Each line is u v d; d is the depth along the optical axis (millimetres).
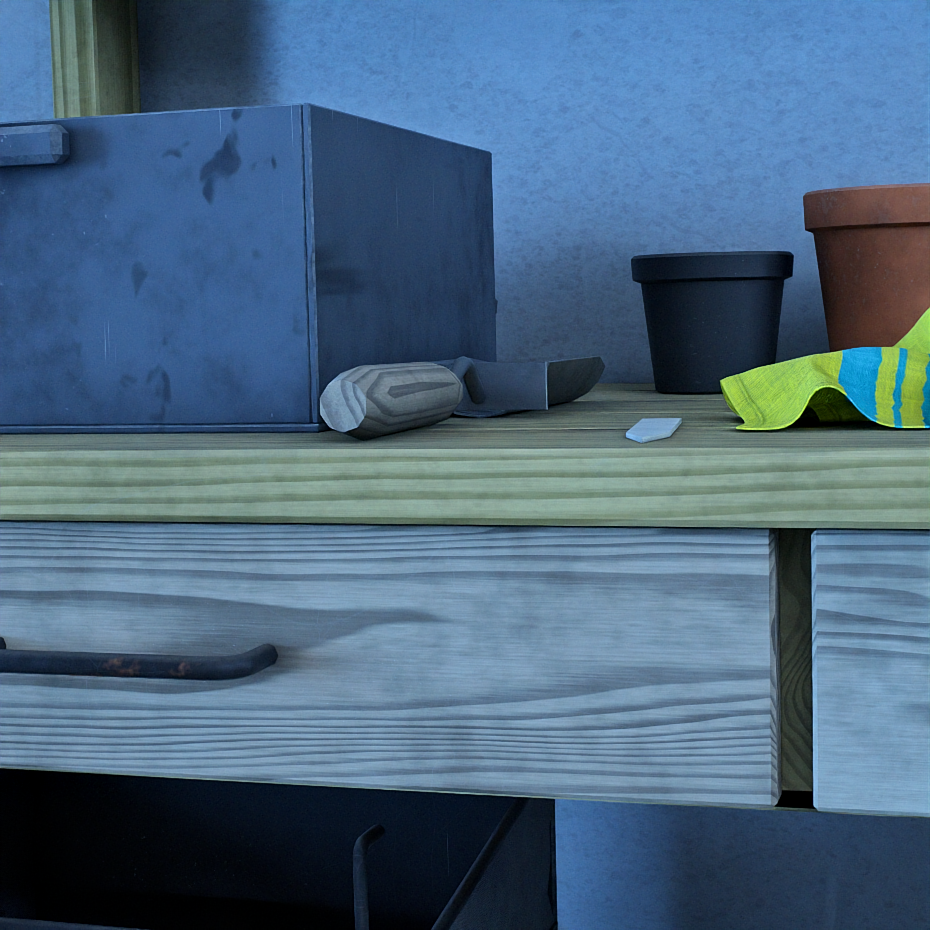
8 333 887
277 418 851
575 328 1329
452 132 1342
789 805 729
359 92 1360
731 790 715
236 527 767
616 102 1306
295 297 843
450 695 746
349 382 765
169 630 780
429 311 1001
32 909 1209
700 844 1335
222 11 1386
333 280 862
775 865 1320
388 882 1137
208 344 858
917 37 1243
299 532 758
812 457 683
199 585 774
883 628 693
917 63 1244
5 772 1176
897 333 1068
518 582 733
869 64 1253
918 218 1047
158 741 786
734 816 1326
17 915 1190
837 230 1081
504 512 720
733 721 713
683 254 1093
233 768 777
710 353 1103
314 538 757
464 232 1064
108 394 875
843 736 701
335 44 1362
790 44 1267
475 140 1338
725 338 1101
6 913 1174
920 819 1288
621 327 1319
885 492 677
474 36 1331
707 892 1337
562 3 1311
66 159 870
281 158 839
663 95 1296
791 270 1119
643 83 1299
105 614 788
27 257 881
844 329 1092
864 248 1068
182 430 865
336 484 739
